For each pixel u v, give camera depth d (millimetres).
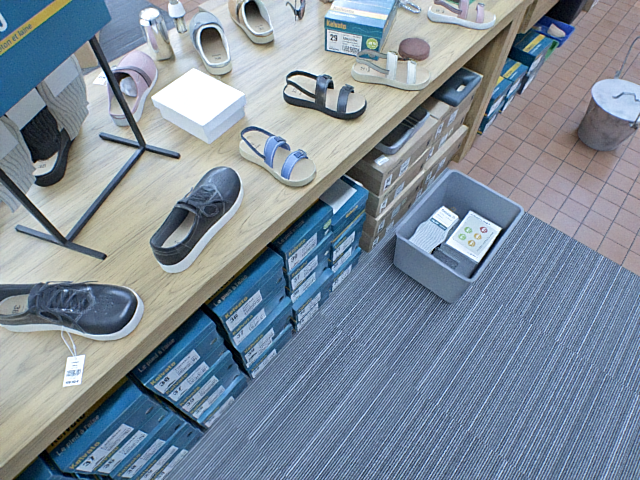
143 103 1109
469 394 1485
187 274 836
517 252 1813
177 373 1010
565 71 2526
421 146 1531
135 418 946
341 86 1165
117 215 914
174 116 1027
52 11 638
